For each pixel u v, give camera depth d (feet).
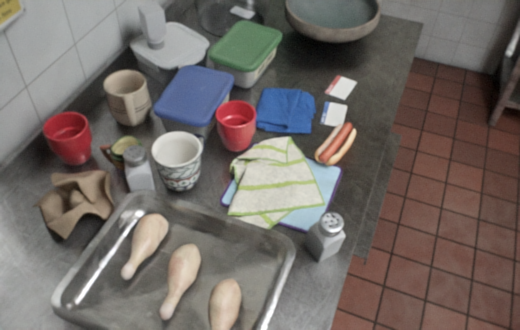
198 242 2.831
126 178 3.138
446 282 6.018
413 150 7.536
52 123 3.104
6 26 2.524
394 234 6.473
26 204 2.992
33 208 2.973
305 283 2.676
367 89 3.831
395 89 3.838
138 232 2.707
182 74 3.514
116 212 2.807
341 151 3.225
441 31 8.663
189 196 3.064
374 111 3.657
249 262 2.750
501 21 8.143
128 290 2.620
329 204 3.031
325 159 3.150
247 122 3.314
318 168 3.233
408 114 8.100
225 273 2.700
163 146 3.017
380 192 3.339
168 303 2.489
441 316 5.715
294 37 4.294
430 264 6.188
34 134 3.121
